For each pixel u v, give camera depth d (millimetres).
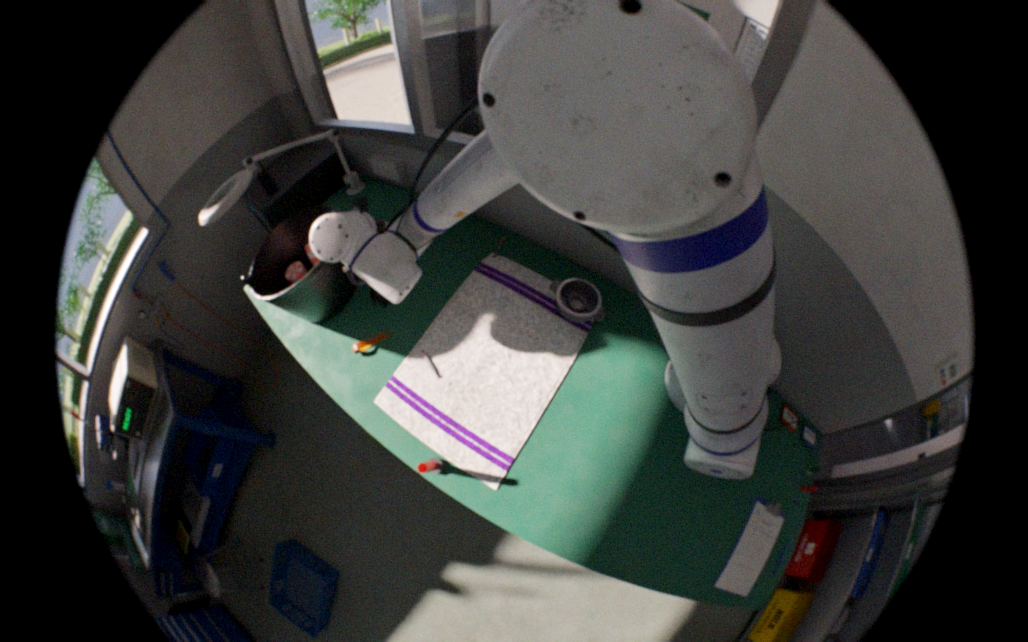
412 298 765
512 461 605
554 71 75
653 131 80
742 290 143
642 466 602
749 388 225
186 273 767
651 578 476
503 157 126
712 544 500
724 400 246
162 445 448
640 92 68
